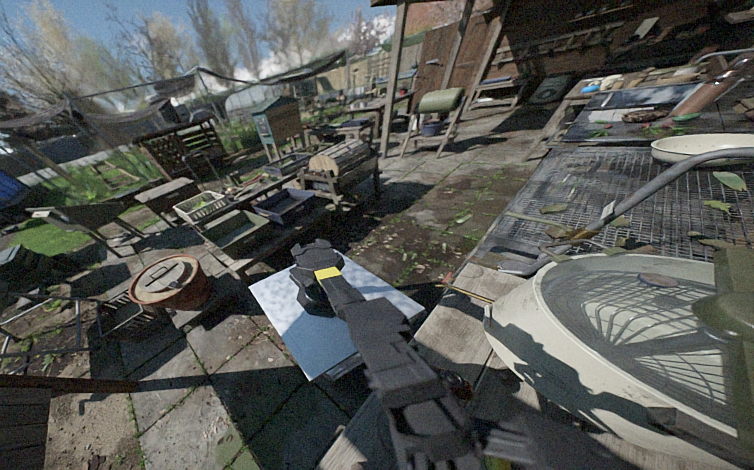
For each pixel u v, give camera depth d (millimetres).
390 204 2317
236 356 1316
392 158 3374
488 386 462
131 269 2418
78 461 1066
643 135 1009
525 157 2382
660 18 2925
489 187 2166
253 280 1833
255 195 1968
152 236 3009
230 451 966
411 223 1980
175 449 1016
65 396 1358
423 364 163
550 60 3729
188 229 2936
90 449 1094
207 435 1032
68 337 1767
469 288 653
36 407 817
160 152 4068
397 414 175
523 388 448
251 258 1526
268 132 3478
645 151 945
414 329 1214
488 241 754
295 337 693
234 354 1337
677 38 2251
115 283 2255
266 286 904
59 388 951
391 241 1844
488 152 2803
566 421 399
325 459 429
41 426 779
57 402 1338
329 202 2391
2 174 7565
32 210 2138
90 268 2602
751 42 1431
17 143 15034
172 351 1447
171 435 1064
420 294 1381
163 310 1772
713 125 949
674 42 2013
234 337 1430
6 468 630
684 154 752
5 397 771
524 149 2651
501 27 3758
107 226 3765
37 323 2024
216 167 5140
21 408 779
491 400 444
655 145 821
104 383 1129
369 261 1712
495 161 2568
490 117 3932
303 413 1018
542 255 653
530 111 3717
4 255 1989
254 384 1168
